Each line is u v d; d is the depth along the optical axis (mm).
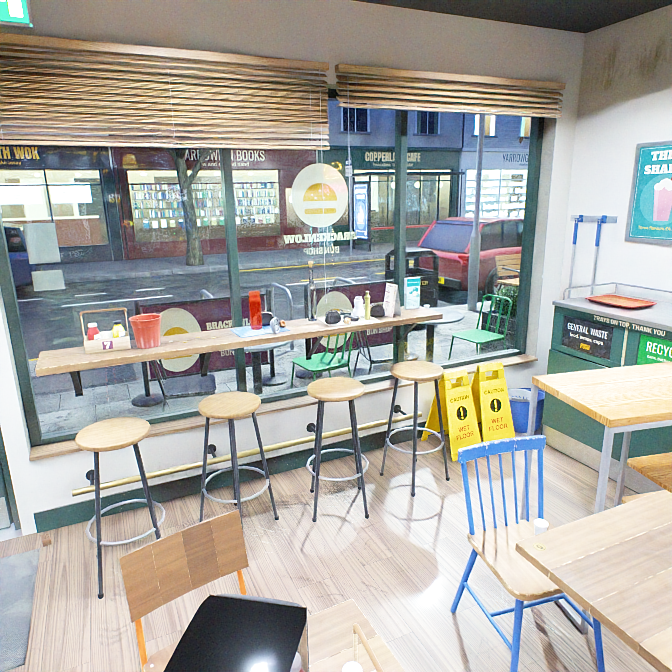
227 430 3303
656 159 3403
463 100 3408
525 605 2104
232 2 2749
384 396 3759
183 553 1655
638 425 1980
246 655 847
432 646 2157
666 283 3455
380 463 3618
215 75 2756
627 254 3679
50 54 2437
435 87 3301
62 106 2503
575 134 3937
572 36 3720
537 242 4149
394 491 3276
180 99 2704
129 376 5499
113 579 2577
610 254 3799
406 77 3220
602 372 2441
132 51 2557
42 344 7238
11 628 2292
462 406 3678
